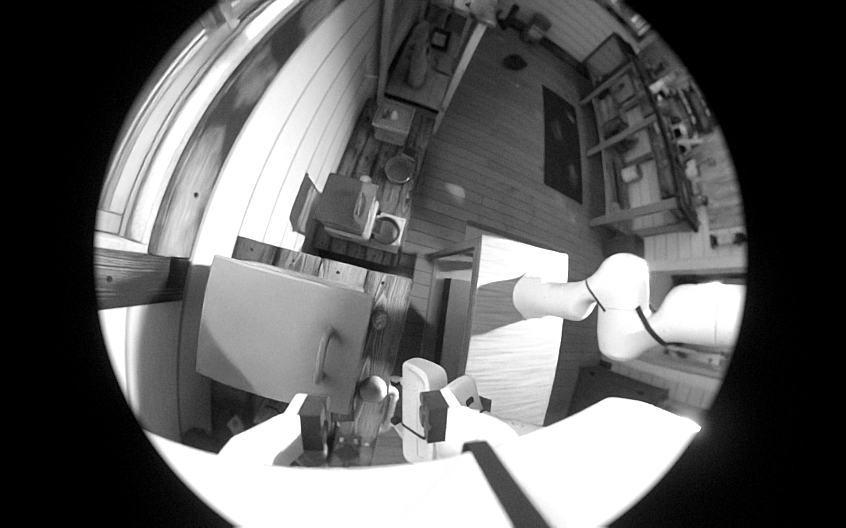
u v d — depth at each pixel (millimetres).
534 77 1813
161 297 195
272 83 322
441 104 1167
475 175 1461
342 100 718
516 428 195
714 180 856
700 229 998
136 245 154
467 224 1402
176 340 239
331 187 626
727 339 132
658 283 2168
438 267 1167
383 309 450
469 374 600
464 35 1271
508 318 649
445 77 1201
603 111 1731
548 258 714
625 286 320
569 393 1548
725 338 135
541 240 1567
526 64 1714
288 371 235
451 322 1053
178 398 229
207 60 184
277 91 349
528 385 652
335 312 258
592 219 1716
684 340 204
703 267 942
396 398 512
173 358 229
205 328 210
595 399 1303
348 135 958
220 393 335
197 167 219
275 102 360
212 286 218
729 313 133
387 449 1134
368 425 415
